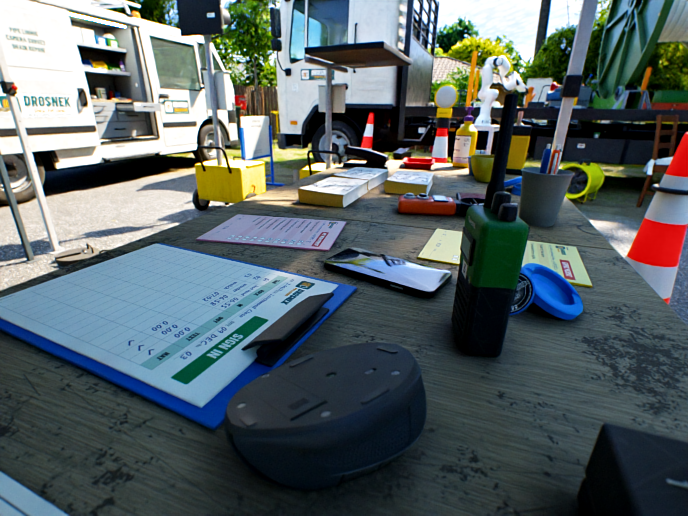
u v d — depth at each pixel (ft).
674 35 14.857
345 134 17.984
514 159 3.949
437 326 1.174
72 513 0.621
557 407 0.860
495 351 1.010
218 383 0.889
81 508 0.629
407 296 1.359
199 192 11.536
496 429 0.798
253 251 1.757
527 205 2.209
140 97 16.562
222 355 0.990
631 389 0.920
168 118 17.562
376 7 15.479
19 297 1.267
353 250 1.707
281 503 0.642
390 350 0.765
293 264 1.619
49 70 12.408
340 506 0.639
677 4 13.944
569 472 0.706
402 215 2.394
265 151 15.053
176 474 0.689
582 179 13.421
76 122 13.447
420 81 18.840
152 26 16.268
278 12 16.202
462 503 0.647
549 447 0.757
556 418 0.829
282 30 17.094
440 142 8.777
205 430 0.784
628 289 1.441
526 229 0.881
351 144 18.043
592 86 18.447
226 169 10.911
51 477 0.680
